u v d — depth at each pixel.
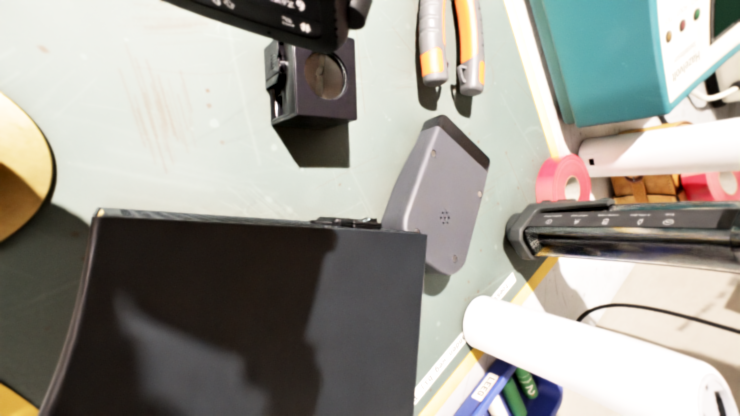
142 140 0.207
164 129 0.213
